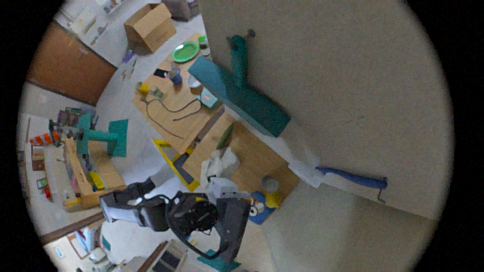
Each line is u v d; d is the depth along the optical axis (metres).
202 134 1.515
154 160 0.625
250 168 0.641
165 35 1.500
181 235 0.153
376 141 0.096
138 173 0.618
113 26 0.825
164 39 1.555
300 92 0.160
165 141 0.803
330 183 0.379
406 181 0.057
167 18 1.171
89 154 1.053
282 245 0.409
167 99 0.787
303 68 0.119
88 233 0.868
